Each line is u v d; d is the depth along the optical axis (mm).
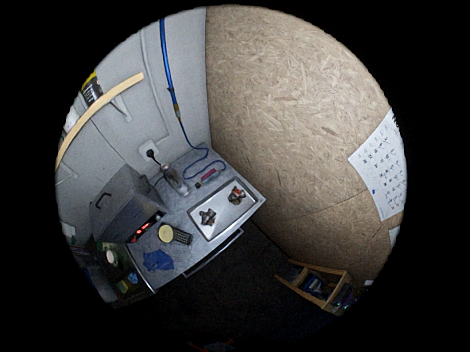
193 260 412
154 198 400
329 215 332
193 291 864
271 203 682
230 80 314
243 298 855
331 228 346
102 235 174
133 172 327
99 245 256
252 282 979
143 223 367
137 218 317
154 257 360
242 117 419
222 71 298
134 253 368
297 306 683
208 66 311
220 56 240
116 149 300
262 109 323
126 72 121
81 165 153
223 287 935
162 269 358
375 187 118
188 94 398
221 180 615
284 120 290
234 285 956
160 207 411
